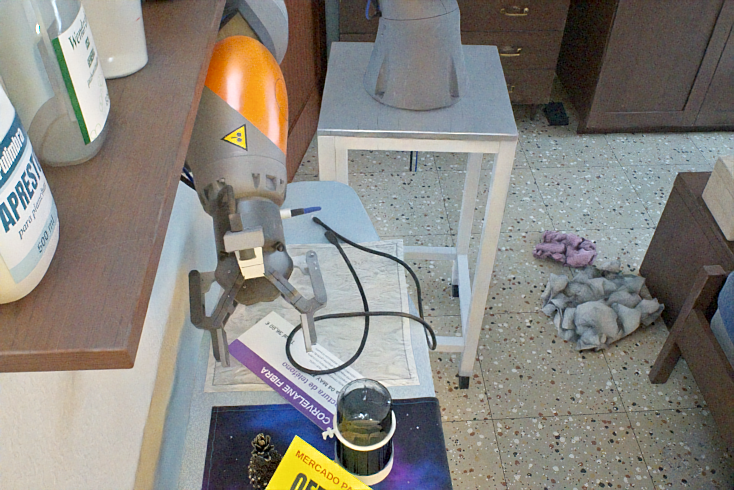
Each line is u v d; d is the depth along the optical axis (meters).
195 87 0.525
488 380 1.973
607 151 2.855
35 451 0.559
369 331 0.983
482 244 1.547
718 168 1.827
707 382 1.656
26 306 0.352
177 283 1.091
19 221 0.335
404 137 1.347
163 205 0.416
